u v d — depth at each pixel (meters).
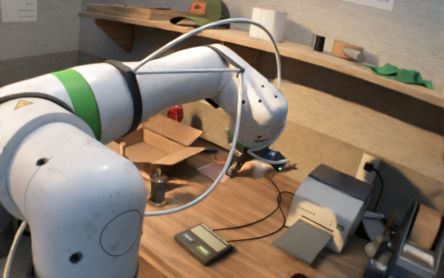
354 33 1.003
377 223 1.019
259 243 0.894
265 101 0.584
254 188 1.172
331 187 0.915
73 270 0.222
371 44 0.976
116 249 0.234
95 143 0.262
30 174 0.229
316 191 0.918
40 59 1.853
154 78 0.482
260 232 0.942
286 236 0.851
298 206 0.931
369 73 0.752
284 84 1.222
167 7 1.484
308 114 1.192
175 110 1.389
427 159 0.943
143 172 1.124
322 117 1.159
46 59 1.890
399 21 0.894
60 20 1.862
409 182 1.000
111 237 0.226
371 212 1.030
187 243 0.824
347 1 0.984
